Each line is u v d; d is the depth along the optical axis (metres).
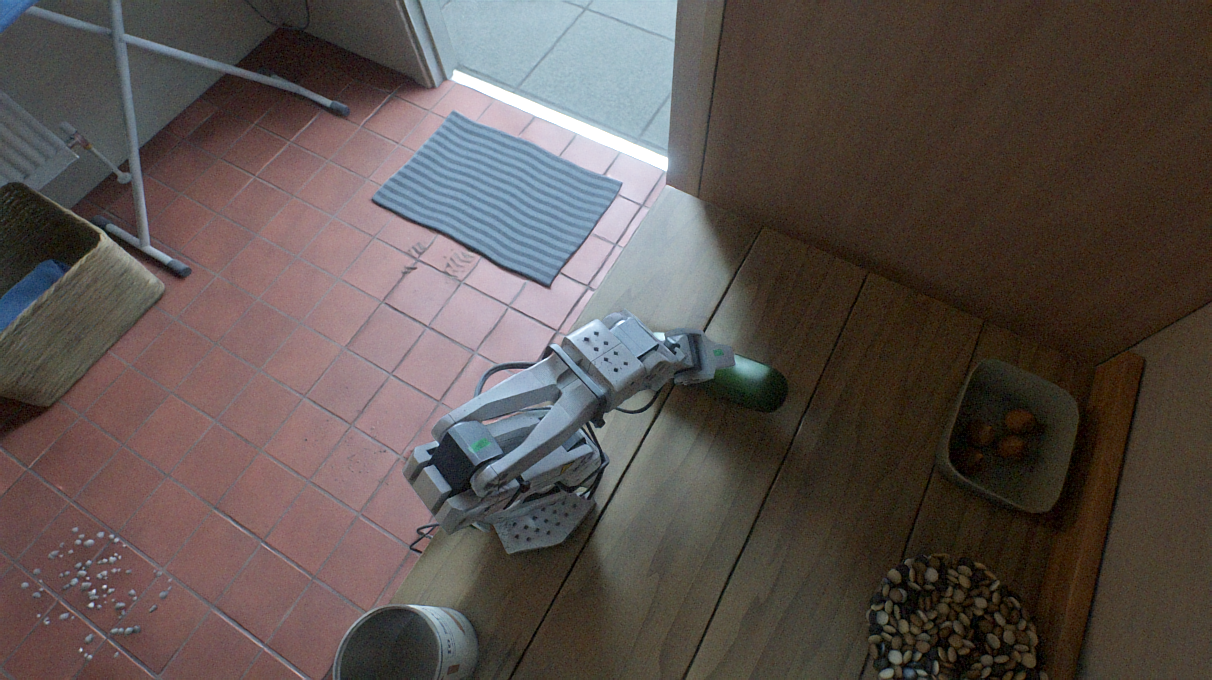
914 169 0.573
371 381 1.558
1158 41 0.395
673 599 0.537
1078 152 0.481
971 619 0.455
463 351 1.589
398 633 0.525
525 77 2.016
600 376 0.398
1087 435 0.577
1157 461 0.500
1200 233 0.484
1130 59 0.412
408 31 1.808
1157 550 0.454
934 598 0.454
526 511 0.529
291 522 1.410
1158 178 0.466
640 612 0.533
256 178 1.855
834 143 0.595
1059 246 0.561
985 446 0.588
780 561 0.549
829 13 0.491
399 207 1.781
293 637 1.307
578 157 1.861
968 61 0.467
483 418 0.388
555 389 0.398
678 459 0.590
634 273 0.682
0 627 1.327
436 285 1.676
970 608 0.454
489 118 1.938
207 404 1.540
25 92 1.605
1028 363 0.626
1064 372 0.620
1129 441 0.547
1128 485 0.520
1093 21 0.405
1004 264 0.611
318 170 1.863
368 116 1.952
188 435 1.506
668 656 0.518
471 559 0.555
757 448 0.593
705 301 0.664
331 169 1.861
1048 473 0.551
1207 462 0.448
